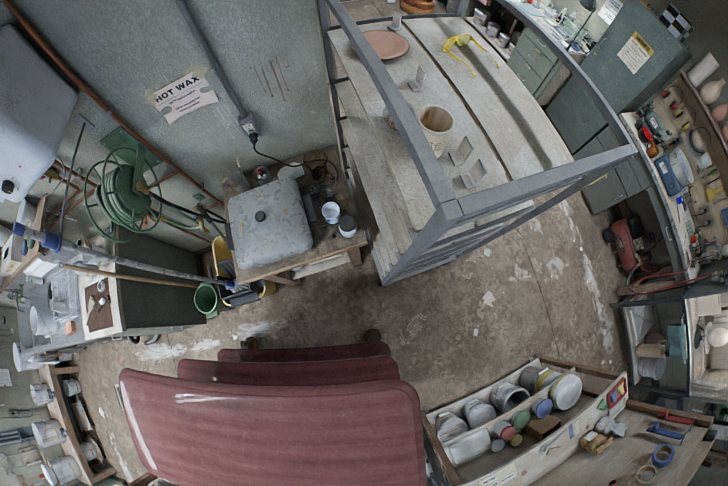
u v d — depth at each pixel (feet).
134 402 1.689
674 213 3.225
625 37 2.874
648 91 3.253
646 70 2.803
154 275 3.887
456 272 5.834
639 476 0.875
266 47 1.894
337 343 5.412
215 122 2.494
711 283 2.117
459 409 4.689
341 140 4.500
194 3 1.173
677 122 2.967
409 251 1.874
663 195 3.376
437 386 5.118
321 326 5.513
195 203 3.811
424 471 1.652
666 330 4.266
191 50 1.555
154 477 2.933
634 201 5.346
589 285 5.659
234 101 2.266
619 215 6.109
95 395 4.461
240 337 5.401
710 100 1.577
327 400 1.838
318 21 5.117
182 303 4.518
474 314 5.562
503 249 5.974
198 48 1.575
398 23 2.207
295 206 3.082
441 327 5.497
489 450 3.283
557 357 5.166
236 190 3.425
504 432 3.101
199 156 2.875
